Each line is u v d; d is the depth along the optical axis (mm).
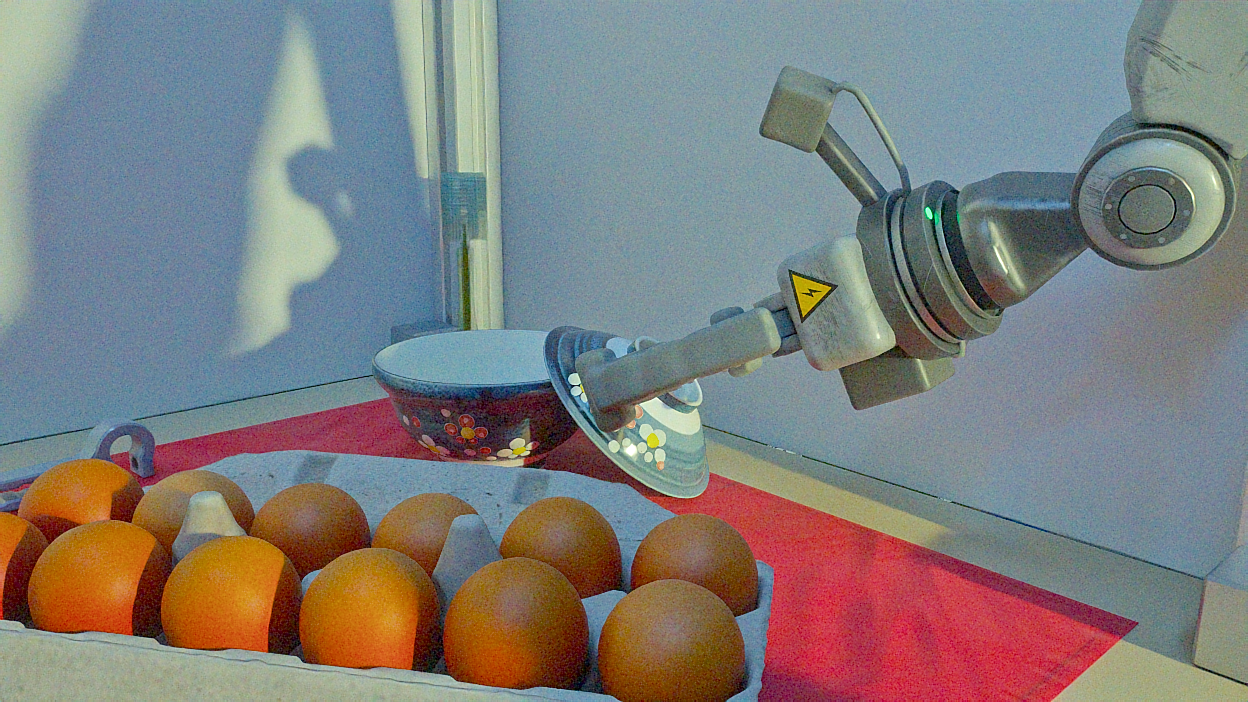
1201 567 426
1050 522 473
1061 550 453
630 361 416
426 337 578
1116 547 452
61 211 582
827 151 387
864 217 383
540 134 706
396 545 339
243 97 643
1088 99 430
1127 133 319
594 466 554
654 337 653
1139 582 423
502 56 724
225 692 290
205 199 638
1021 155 456
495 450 499
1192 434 421
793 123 383
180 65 613
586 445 589
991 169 467
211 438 595
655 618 278
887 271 368
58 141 575
